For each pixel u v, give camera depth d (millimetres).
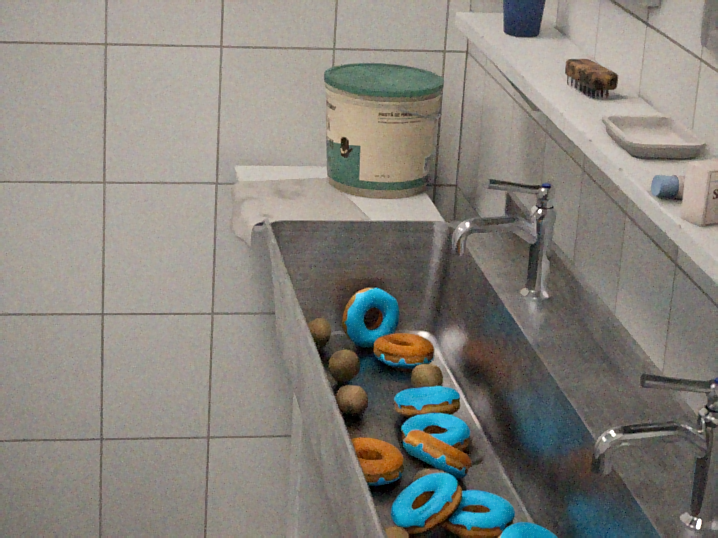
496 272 2670
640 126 2095
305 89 3192
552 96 2248
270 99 3188
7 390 3291
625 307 2344
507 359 2503
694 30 2095
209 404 3365
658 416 2179
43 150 3152
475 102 3158
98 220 3211
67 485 3373
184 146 3191
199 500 3428
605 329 2385
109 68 3122
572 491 2185
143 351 3308
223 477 3420
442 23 3192
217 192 3229
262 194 2998
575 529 2161
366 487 1961
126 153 3178
